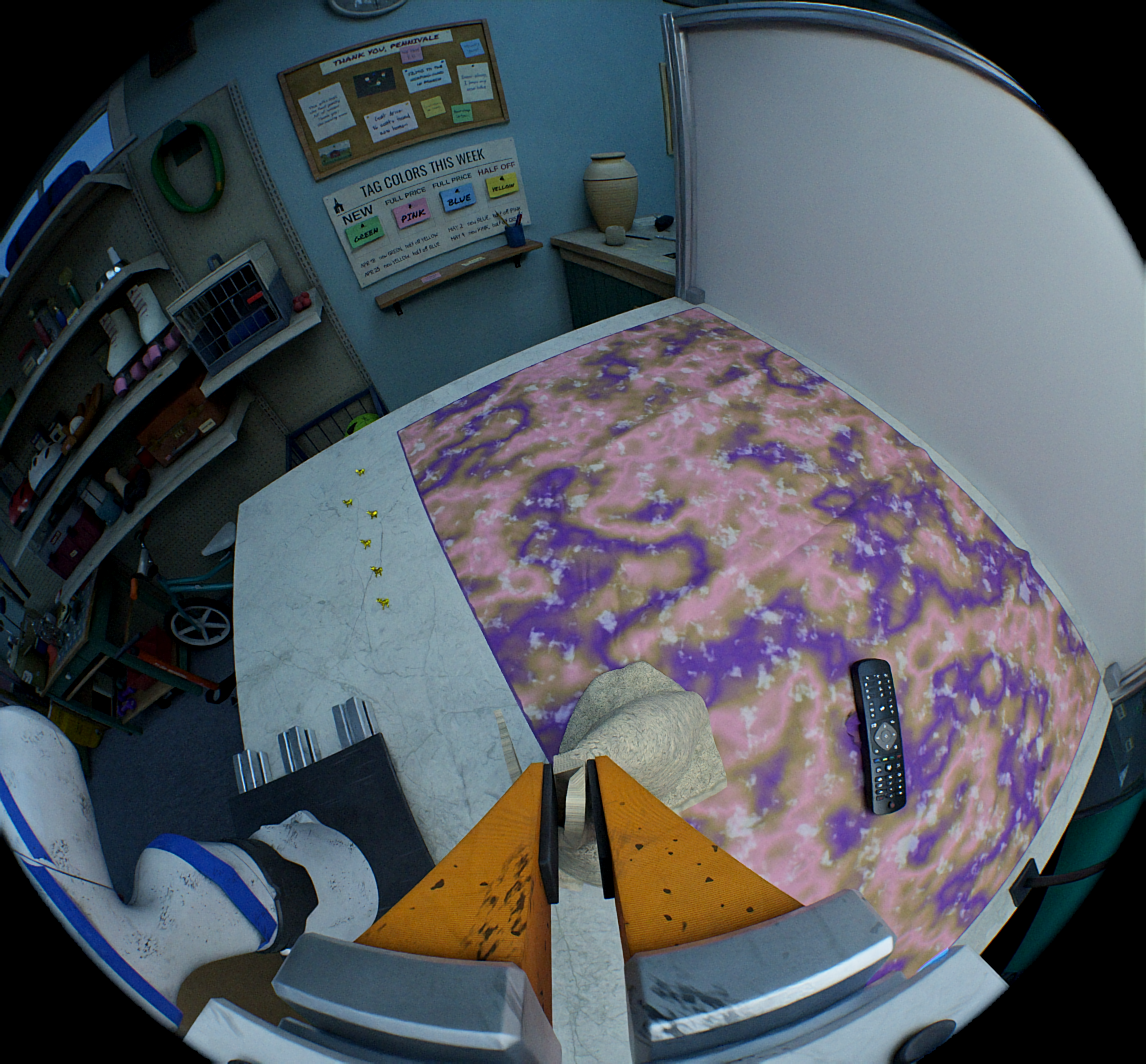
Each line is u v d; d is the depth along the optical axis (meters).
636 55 0.866
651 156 1.318
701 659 0.432
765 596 0.457
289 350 1.202
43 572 0.826
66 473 0.581
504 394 0.780
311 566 0.602
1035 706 0.266
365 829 0.324
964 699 0.319
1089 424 0.213
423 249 1.243
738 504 0.546
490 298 1.554
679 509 0.556
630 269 1.168
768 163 0.499
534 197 1.289
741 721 0.384
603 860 0.052
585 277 1.483
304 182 0.828
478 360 1.752
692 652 0.439
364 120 0.757
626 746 0.113
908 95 0.171
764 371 0.711
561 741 0.404
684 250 0.818
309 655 0.505
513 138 1.053
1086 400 0.205
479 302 1.542
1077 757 0.175
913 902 0.199
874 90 0.213
